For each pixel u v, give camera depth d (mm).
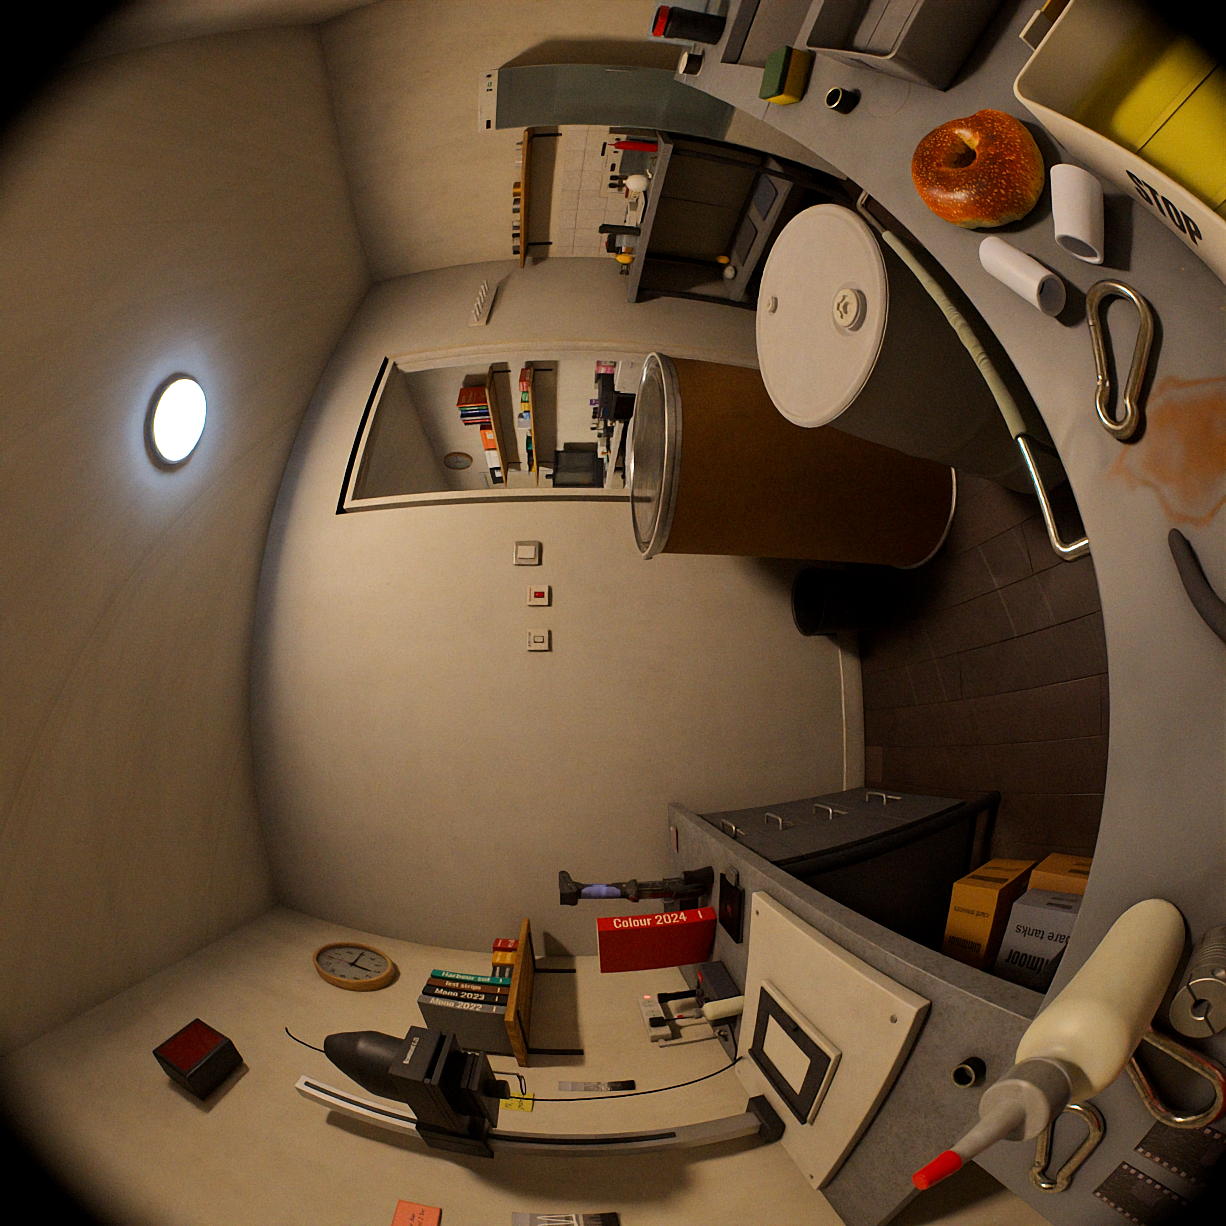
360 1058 257
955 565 1115
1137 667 79
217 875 772
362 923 1185
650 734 1511
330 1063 360
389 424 2743
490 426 3467
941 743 1156
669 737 1518
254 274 712
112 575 474
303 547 1452
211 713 1004
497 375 3062
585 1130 372
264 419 1221
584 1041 752
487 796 1392
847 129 135
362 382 1633
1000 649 927
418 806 1345
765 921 587
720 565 1668
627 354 1880
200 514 921
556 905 1339
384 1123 212
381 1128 217
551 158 1179
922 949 293
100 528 394
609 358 1917
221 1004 316
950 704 1133
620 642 1560
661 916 887
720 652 1602
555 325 1823
